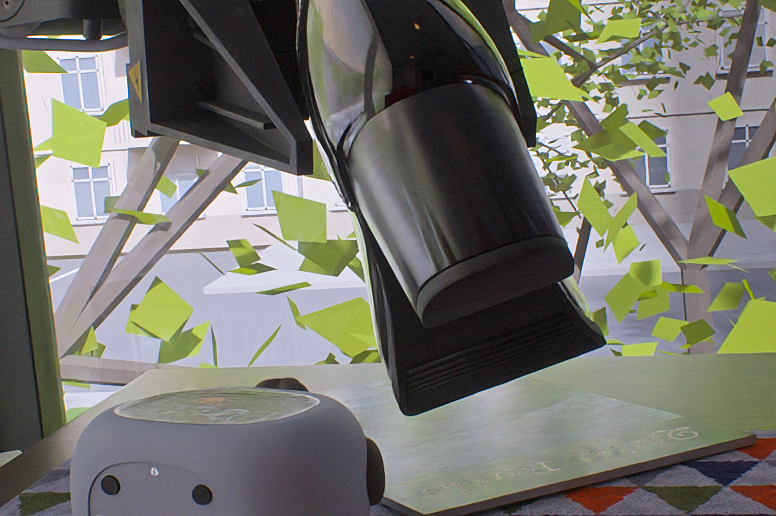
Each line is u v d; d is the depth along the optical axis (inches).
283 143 14.63
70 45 23.51
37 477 29.51
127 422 20.76
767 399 31.96
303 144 14.13
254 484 19.55
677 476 25.99
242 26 14.90
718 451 27.20
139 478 20.30
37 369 53.41
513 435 29.04
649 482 25.74
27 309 52.81
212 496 19.74
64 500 27.15
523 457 27.17
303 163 14.21
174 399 22.82
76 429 33.62
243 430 19.98
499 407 31.80
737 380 34.06
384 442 29.15
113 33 23.37
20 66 53.52
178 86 16.16
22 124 53.37
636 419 29.67
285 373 38.58
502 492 24.79
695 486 25.31
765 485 25.08
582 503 24.76
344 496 20.83
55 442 32.47
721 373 34.94
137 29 15.96
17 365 53.21
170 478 20.04
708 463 26.70
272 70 14.62
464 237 12.28
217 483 19.63
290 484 19.76
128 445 20.36
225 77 15.96
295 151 14.14
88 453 20.77
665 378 34.80
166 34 15.88
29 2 21.11
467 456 27.54
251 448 19.74
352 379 37.20
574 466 26.23
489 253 12.24
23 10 21.24
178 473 19.95
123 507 20.54
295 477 19.83
